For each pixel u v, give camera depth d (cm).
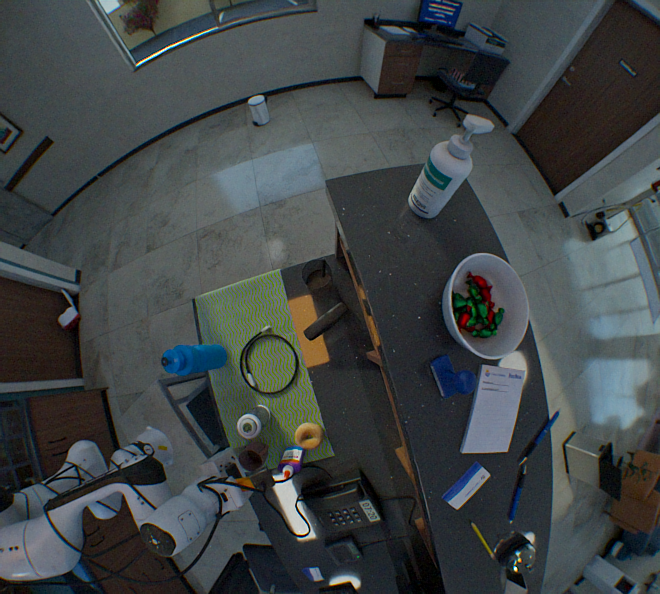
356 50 163.4
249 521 108.9
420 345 30.2
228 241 155.3
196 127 189.6
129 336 138.9
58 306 123.0
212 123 189.5
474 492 24.3
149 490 22.5
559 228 161.3
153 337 139.2
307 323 62.8
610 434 108.5
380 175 36.6
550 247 155.9
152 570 64.6
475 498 24.1
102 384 128.6
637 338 131.2
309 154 173.3
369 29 130.7
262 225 157.8
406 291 32.0
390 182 36.3
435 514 23.9
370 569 42.9
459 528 22.7
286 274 65.9
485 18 110.7
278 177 167.7
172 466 59.9
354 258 33.1
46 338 102.5
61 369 111.1
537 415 26.9
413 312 31.3
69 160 132.6
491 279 29.6
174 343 138.5
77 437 79.5
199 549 97.6
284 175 168.1
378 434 55.7
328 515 46.8
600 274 150.5
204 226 158.7
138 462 24.6
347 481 48.1
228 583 46.4
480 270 29.7
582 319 139.9
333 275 65.8
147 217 163.0
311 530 47.8
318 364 60.3
